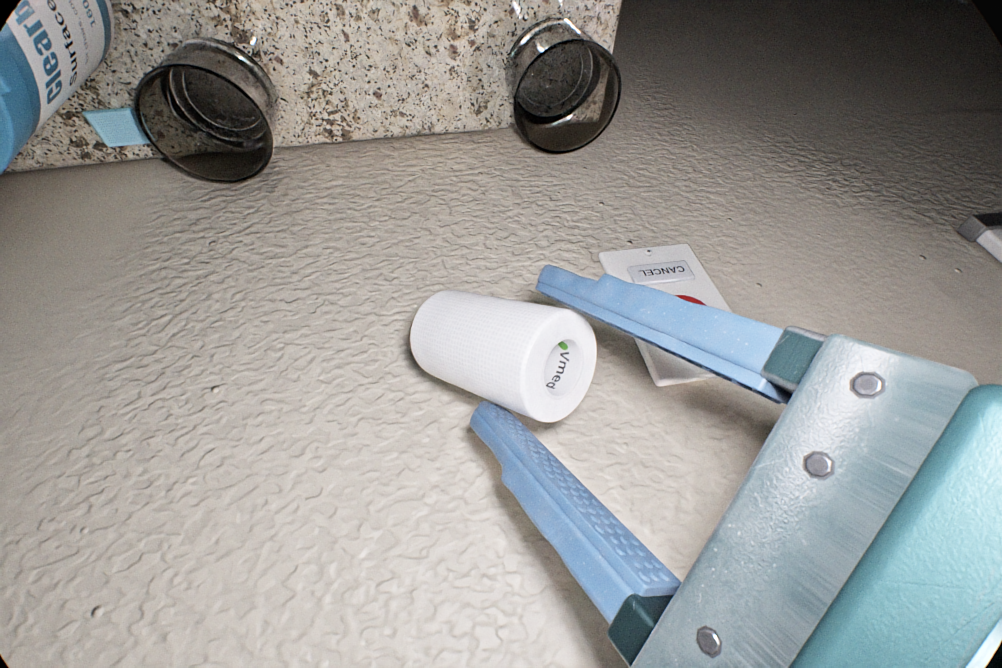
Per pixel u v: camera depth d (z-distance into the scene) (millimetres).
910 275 313
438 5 336
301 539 203
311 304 292
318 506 212
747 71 531
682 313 113
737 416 243
